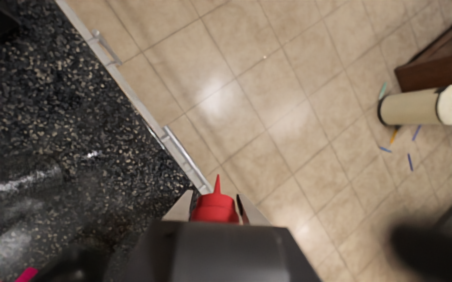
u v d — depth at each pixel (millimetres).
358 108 1423
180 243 75
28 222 217
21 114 207
